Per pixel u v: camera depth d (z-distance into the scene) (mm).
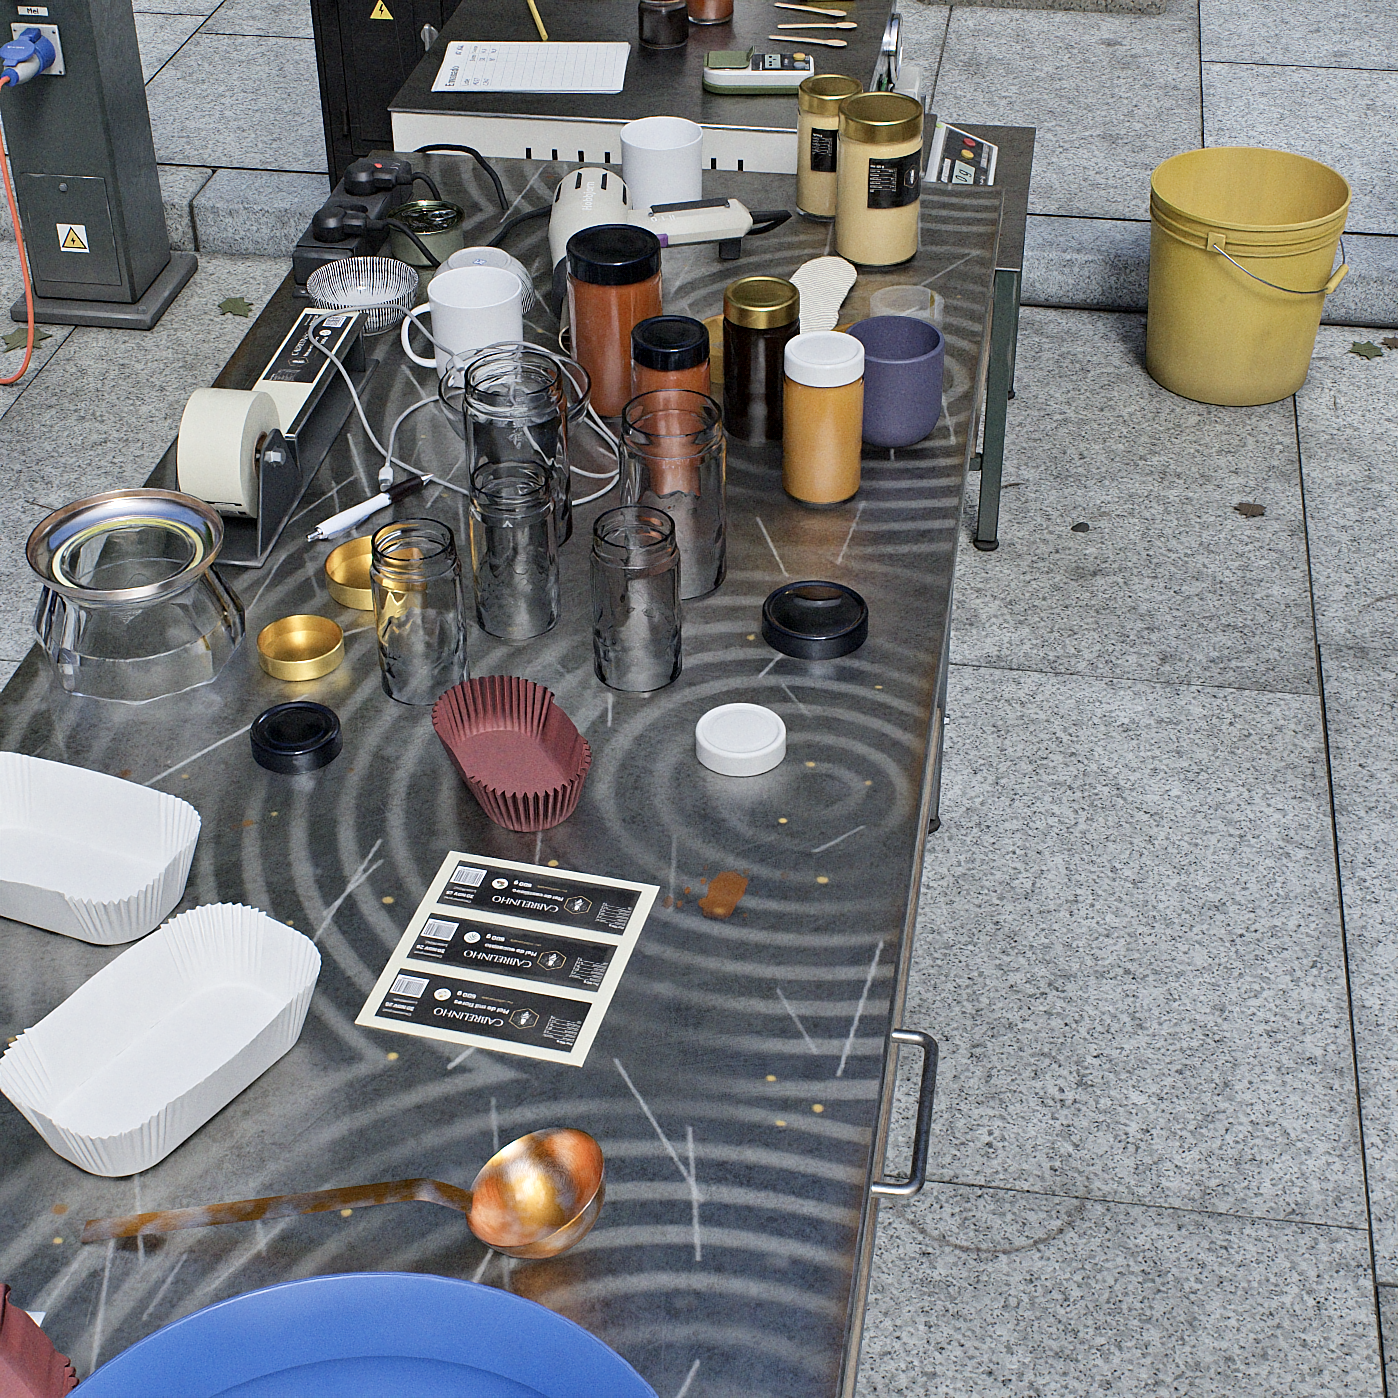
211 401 1891
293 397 2030
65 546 1780
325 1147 1390
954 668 3255
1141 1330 2329
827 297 2270
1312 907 2841
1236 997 2715
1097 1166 2506
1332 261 3761
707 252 2378
